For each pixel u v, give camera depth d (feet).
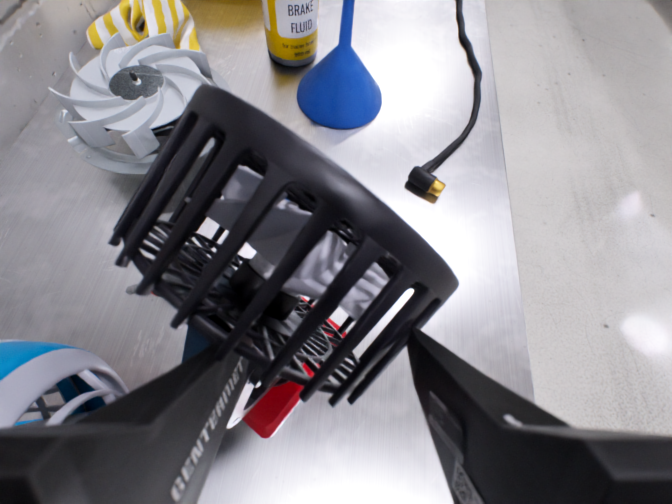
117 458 0.188
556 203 5.088
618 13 7.542
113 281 1.042
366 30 1.688
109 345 0.963
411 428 0.940
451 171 1.347
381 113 1.450
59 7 1.350
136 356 0.957
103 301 1.014
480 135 1.446
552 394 3.890
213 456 0.310
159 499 0.231
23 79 1.244
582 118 5.951
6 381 0.405
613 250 4.815
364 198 0.277
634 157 5.650
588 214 5.052
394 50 1.640
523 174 5.277
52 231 1.094
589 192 5.237
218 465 0.865
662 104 6.310
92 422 0.217
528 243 4.741
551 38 6.907
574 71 6.505
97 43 1.414
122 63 1.073
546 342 4.149
